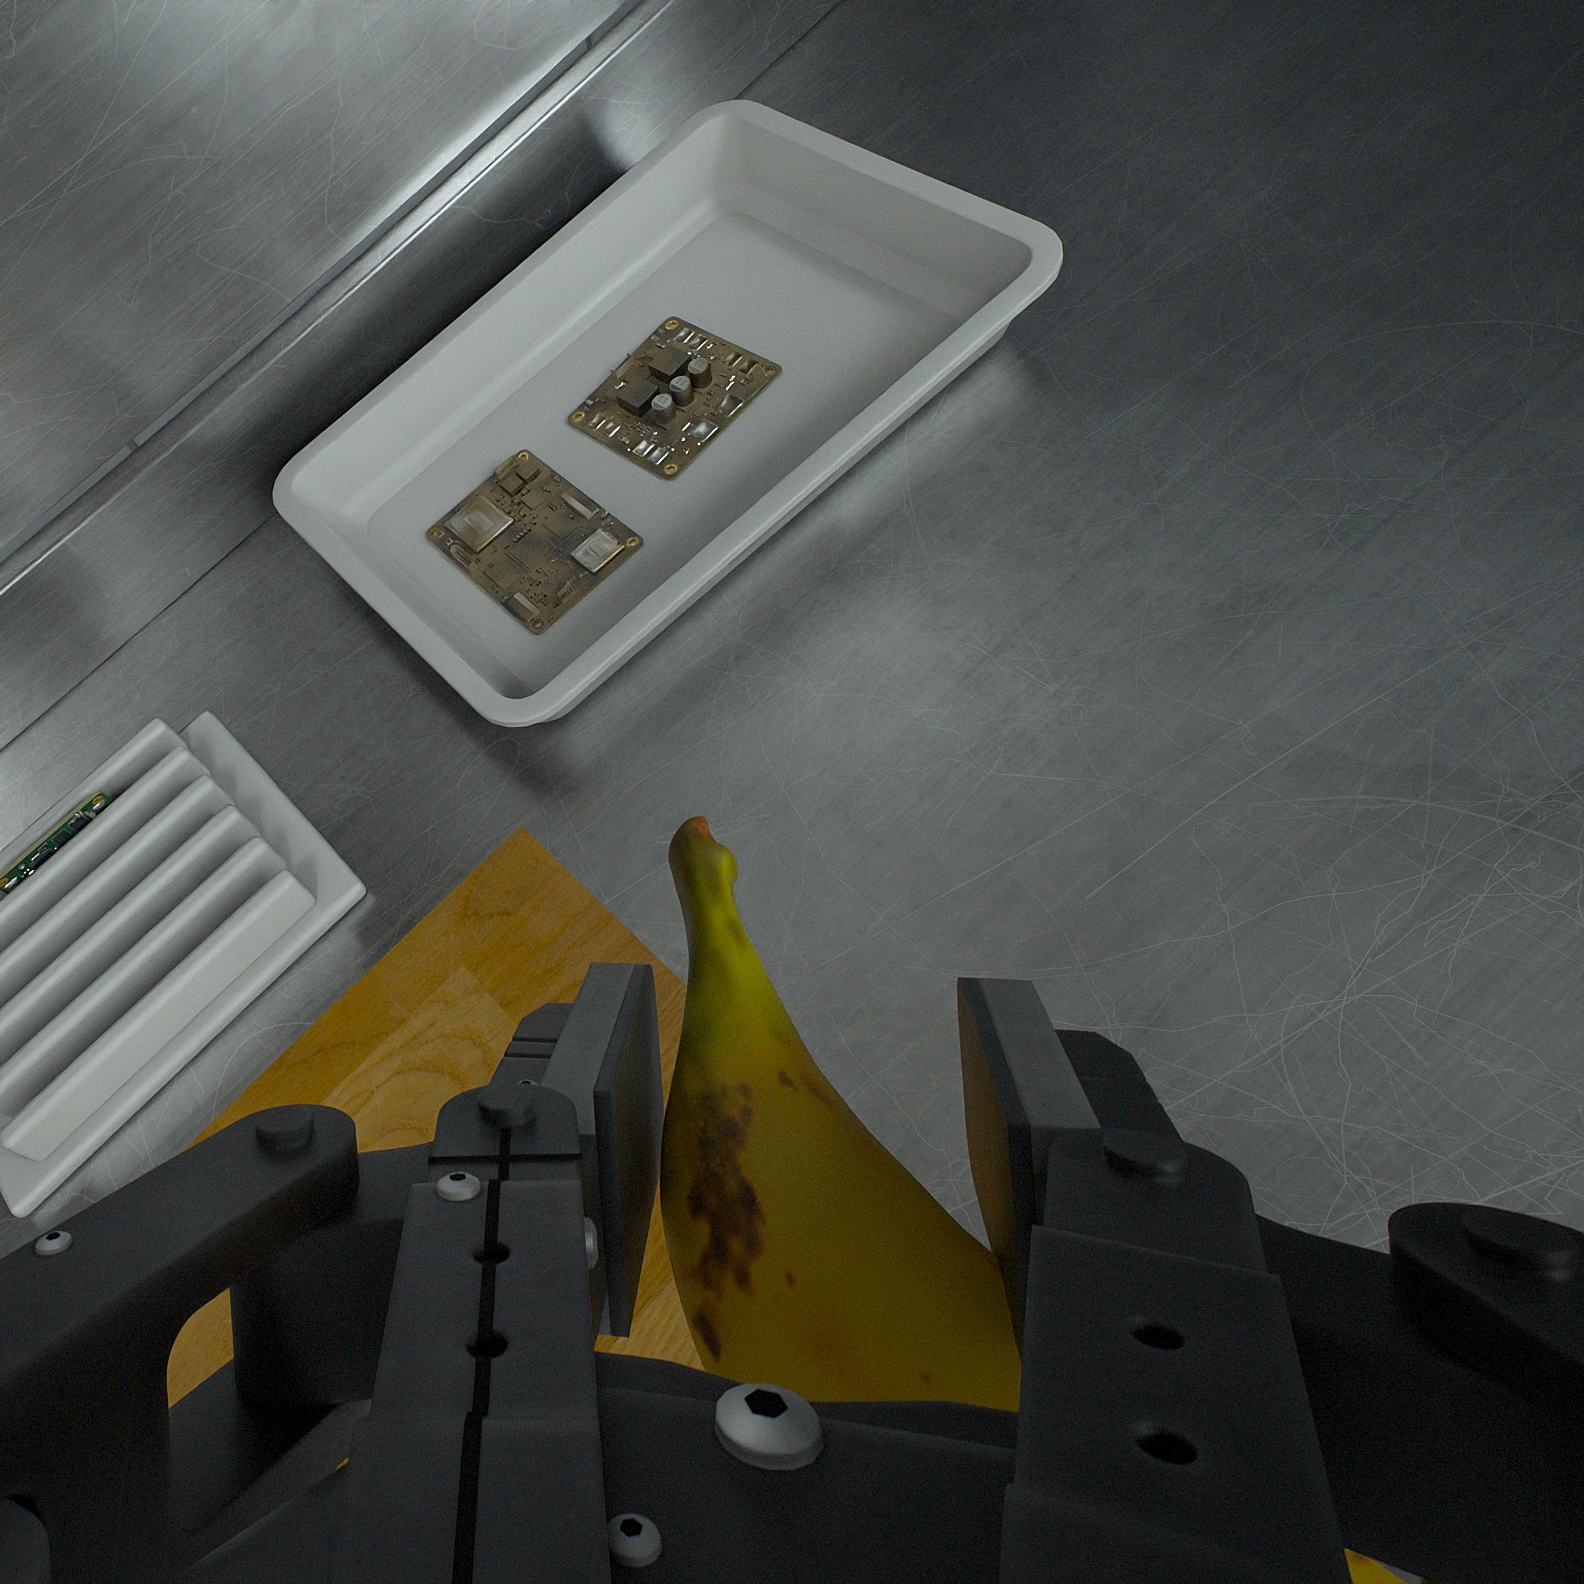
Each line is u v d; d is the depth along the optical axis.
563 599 0.499
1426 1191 0.340
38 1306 0.097
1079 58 0.558
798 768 0.442
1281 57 0.524
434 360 0.551
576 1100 0.125
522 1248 0.089
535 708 0.446
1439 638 0.401
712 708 0.463
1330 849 0.381
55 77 0.448
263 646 0.548
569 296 0.568
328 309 0.543
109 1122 0.453
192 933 0.463
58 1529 0.094
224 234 0.513
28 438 0.510
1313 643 0.411
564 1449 0.068
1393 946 0.366
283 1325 0.114
